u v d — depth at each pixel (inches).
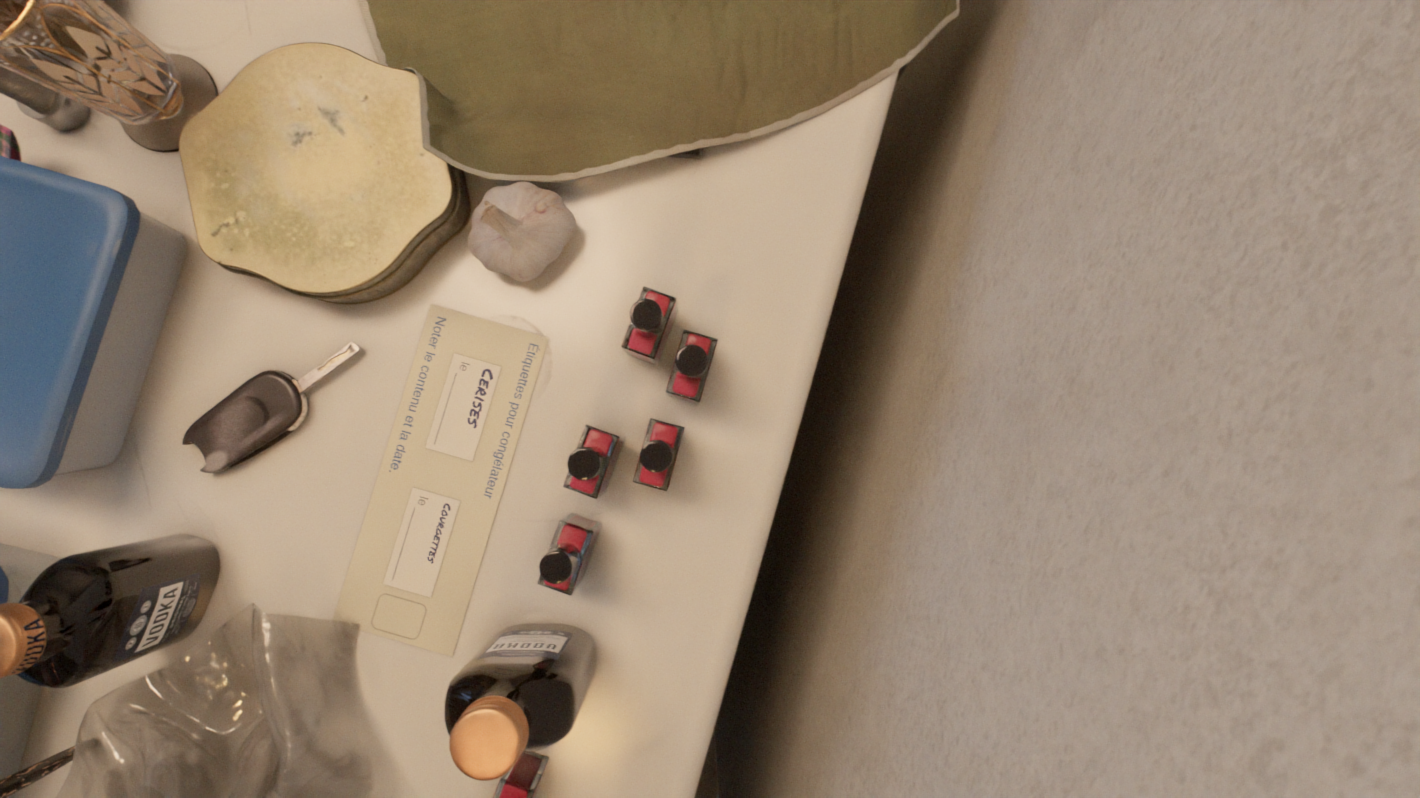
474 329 19.75
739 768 31.70
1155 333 10.50
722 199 20.00
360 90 18.46
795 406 19.80
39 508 19.47
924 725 14.42
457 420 19.60
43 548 19.42
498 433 19.61
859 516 23.90
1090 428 11.50
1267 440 7.89
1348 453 6.88
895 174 35.56
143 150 19.98
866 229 39.63
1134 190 12.25
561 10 20.05
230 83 18.44
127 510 19.48
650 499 19.58
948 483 16.88
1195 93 11.25
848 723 19.03
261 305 19.78
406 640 19.32
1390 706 5.86
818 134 20.11
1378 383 6.78
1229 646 7.61
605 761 19.23
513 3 20.05
